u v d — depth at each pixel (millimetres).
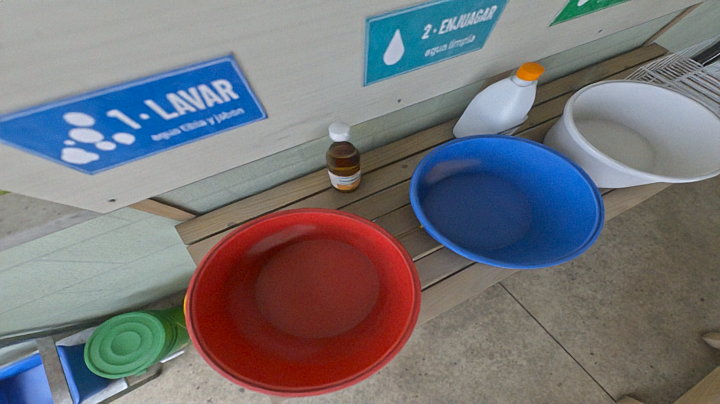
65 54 198
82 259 534
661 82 783
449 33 362
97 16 186
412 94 470
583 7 452
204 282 381
